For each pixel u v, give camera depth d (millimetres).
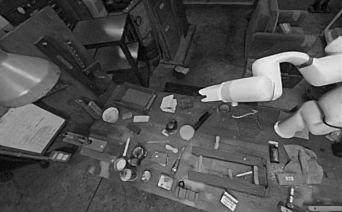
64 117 877
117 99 1150
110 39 1397
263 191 727
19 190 1729
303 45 1830
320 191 743
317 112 651
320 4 3142
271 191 765
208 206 758
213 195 782
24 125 661
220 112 991
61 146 890
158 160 882
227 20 3201
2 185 1782
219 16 3322
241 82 411
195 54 2707
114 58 1838
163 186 828
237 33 2916
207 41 2878
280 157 847
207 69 2470
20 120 644
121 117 1109
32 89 328
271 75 404
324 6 2985
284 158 842
